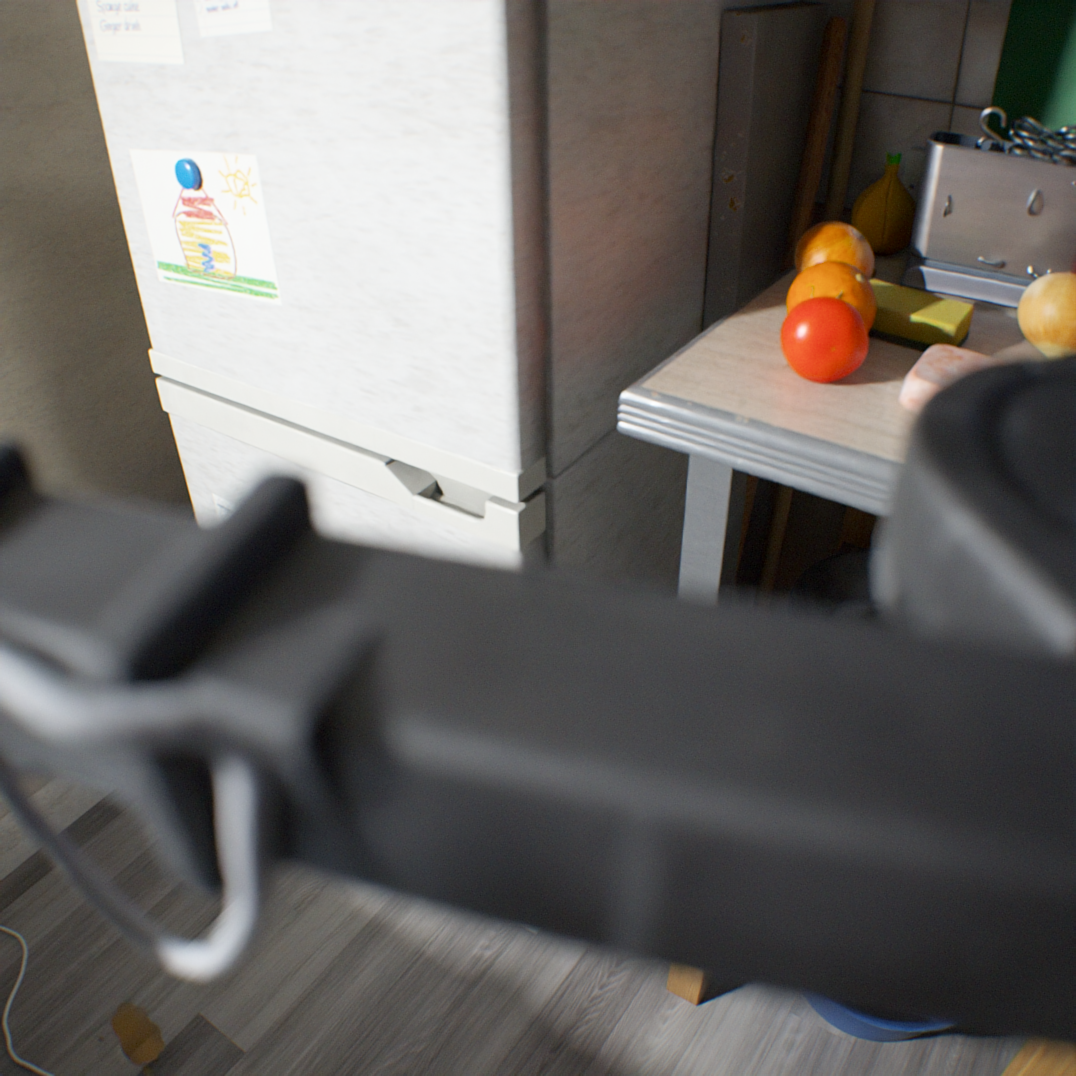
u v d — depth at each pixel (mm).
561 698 129
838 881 114
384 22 646
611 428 938
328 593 149
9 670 130
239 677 129
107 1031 1176
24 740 164
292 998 1229
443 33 625
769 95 908
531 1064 1155
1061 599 147
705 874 120
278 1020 1201
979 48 955
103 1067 1133
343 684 132
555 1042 1180
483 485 844
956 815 110
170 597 137
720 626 141
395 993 1240
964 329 783
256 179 808
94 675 127
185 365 1031
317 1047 1171
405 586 150
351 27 665
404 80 665
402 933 1319
